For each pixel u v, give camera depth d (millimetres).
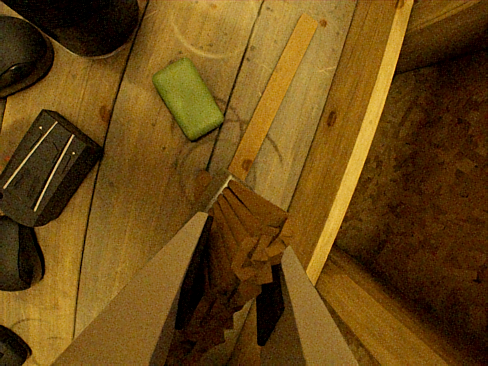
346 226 300
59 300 256
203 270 62
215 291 51
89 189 239
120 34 192
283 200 296
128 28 196
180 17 222
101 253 257
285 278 50
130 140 238
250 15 237
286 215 50
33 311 250
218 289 51
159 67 229
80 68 210
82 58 209
